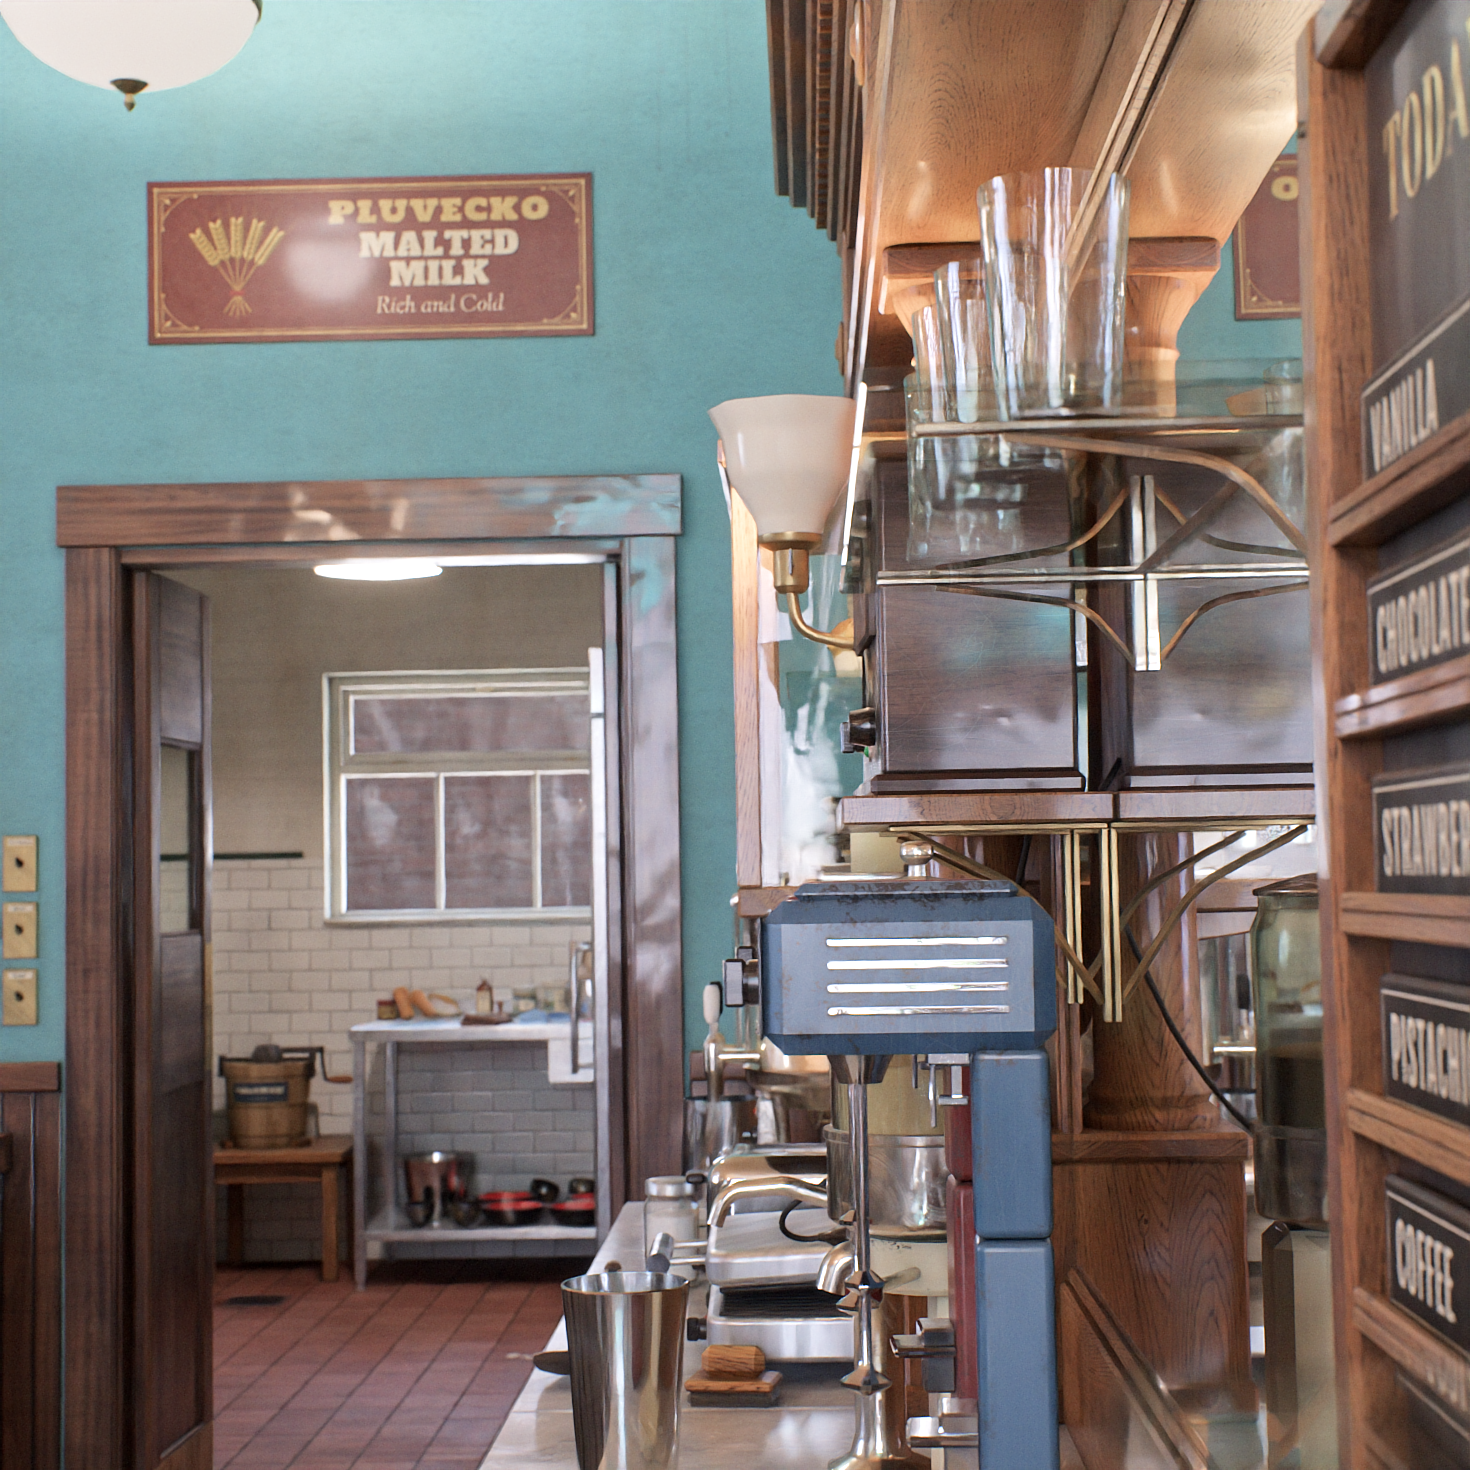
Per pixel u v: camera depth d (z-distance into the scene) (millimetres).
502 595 9492
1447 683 772
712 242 5137
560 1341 2665
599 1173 6339
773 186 5140
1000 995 1295
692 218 5141
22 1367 5044
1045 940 1301
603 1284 1999
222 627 9514
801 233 5133
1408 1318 855
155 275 5160
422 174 5161
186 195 5168
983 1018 1295
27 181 5183
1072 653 1953
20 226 5178
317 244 5155
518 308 5136
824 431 2311
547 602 9485
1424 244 860
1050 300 2221
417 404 5135
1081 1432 2077
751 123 5148
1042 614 1954
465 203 5151
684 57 5160
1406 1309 875
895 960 1300
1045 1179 1300
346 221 5156
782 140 3670
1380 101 921
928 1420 1343
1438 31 838
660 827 5053
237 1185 9310
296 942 9437
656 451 5116
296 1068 9020
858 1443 2065
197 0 4140
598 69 5163
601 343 5132
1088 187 1897
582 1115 9371
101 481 5144
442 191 5154
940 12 1675
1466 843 782
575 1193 9226
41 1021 5085
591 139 5156
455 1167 8877
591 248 5138
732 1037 5045
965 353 2317
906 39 1728
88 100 5189
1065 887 2203
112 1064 5061
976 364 2321
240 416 5144
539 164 5156
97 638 5106
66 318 5165
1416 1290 860
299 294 5150
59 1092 5073
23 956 5089
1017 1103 1300
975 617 1953
